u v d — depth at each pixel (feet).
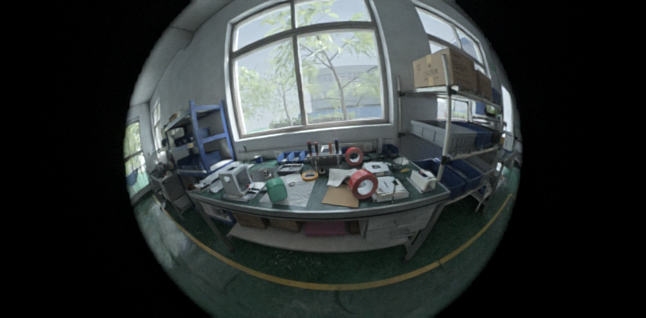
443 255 1.636
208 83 3.286
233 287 1.446
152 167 4.020
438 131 1.837
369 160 2.935
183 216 3.514
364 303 1.304
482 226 1.372
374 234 1.654
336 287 1.850
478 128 1.715
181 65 2.872
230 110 3.717
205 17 1.759
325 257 2.748
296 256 2.810
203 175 2.905
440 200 1.318
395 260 2.214
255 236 2.874
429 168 3.195
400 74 2.832
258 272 2.160
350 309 1.216
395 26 2.265
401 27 2.236
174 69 2.893
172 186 3.059
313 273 2.282
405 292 1.228
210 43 2.651
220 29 2.440
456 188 1.761
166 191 2.562
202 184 2.144
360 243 2.533
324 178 2.375
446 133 1.495
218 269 1.823
